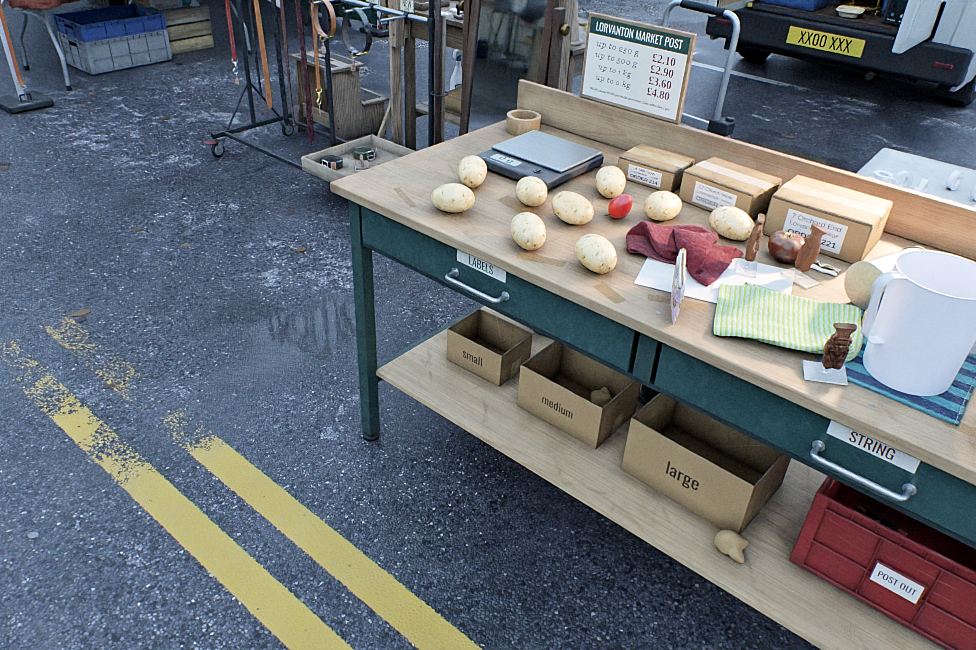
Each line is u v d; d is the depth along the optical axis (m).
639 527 1.768
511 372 2.201
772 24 5.434
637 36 2.009
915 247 1.514
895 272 1.214
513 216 1.777
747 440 1.917
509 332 2.272
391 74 4.003
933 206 1.707
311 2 3.289
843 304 1.470
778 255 1.625
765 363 1.335
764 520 1.804
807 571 1.686
